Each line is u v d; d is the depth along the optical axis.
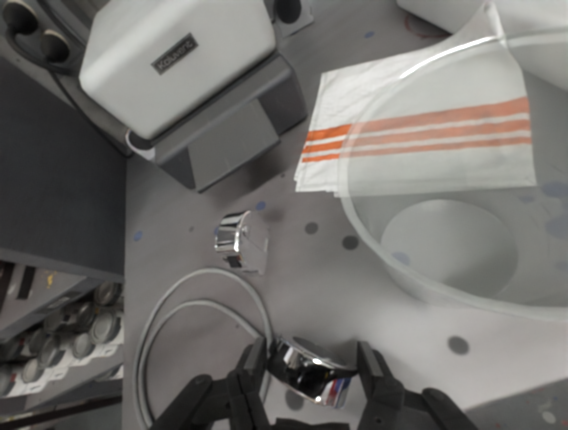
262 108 0.245
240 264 0.210
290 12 0.371
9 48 0.389
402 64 0.270
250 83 0.264
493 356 0.152
